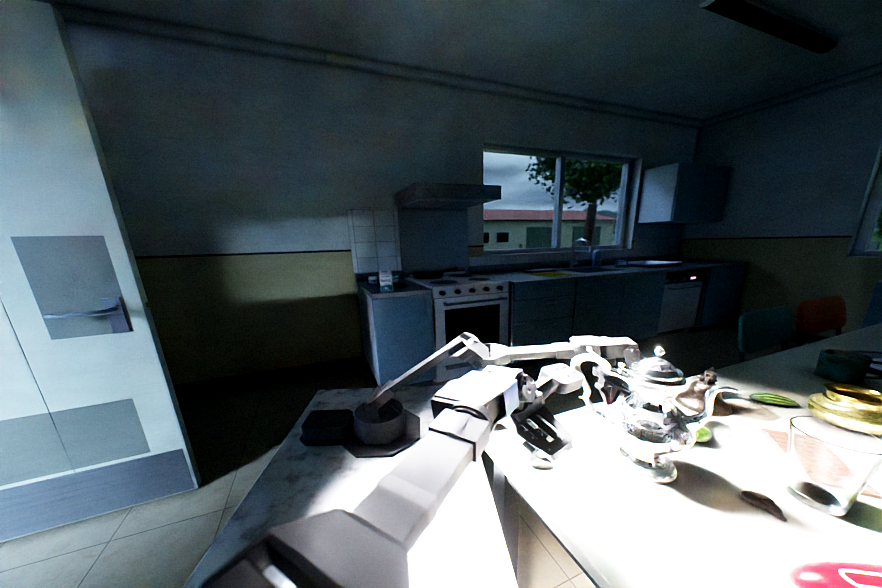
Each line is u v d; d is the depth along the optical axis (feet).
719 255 10.368
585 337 2.164
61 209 2.918
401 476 0.695
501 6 4.979
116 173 5.432
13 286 2.906
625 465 1.667
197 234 6.058
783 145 8.662
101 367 3.303
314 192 6.636
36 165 2.792
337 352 7.632
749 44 6.157
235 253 6.360
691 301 9.329
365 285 6.711
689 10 5.181
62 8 4.683
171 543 3.269
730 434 1.958
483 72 6.917
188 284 6.189
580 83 7.527
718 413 2.144
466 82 7.122
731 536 1.297
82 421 3.342
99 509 3.586
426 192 5.999
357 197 6.976
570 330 7.553
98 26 4.958
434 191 6.052
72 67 2.772
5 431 3.113
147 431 3.605
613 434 1.989
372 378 7.141
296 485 2.012
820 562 1.119
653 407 1.545
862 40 6.126
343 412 2.627
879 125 7.199
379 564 0.491
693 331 9.891
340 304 7.387
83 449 3.401
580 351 2.052
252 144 6.047
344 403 3.034
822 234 8.224
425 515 0.606
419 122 7.091
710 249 10.579
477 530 1.665
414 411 2.856
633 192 10.205
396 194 7.182
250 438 5.026
